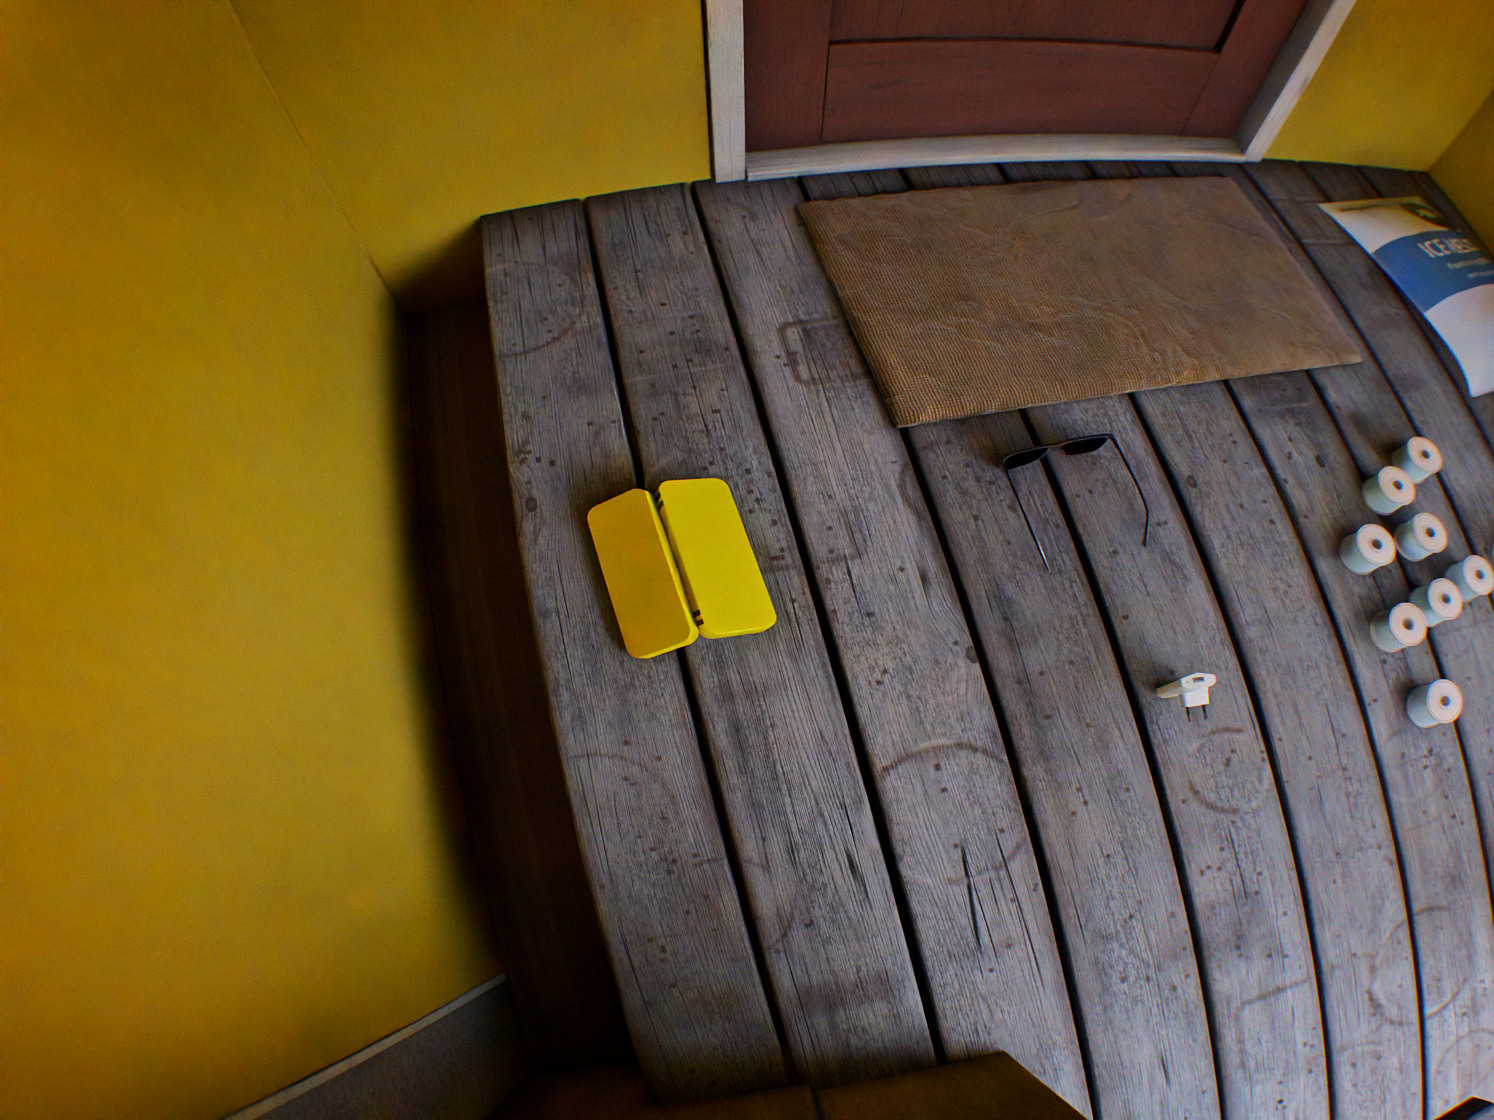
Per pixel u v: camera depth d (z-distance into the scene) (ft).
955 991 2.725
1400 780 2.927
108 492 1.628
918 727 3.057
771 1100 2.472
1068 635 3.165
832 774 3.004
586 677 3.127
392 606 3.467
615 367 4.358
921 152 3.940
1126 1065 2.589
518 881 3.512
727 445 3.437
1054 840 2.907
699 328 3.630
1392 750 2.972
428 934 2.771
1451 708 2.881
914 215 3.789
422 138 3.282
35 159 1.316
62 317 1.479
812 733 3.055
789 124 3.750
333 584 2.888
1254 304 3.650
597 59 3.043
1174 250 3.762
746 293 3.694
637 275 3.736
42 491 1.385
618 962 2.775
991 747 3.029
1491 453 3.477
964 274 3.674
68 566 1.440
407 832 2.928
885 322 3.580
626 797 2.980
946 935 2.799
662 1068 2.634
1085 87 3.633
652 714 3.081
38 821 1.154
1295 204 3.986
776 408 3.493
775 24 3.082
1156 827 2.910
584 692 3.108
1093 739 3.030
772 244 3.793
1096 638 3.160
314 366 3.060
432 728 3.570
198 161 2.135
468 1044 2.700
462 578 3.981
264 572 2.368
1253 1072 2.537
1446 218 4.053
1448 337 3.604
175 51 1.899
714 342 3.605
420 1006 2.454
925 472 3.393
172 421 1.957
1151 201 3.866
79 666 1.411
